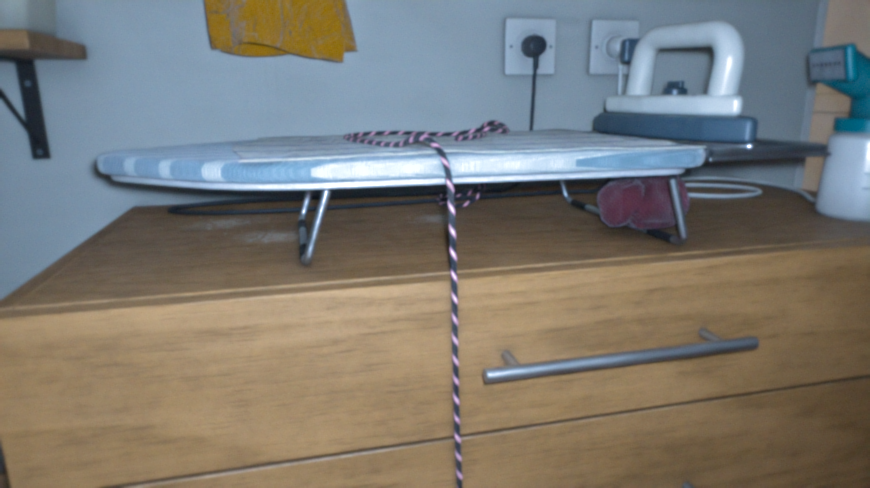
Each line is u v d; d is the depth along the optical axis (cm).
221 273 51.1
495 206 80.0
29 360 42.6
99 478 45.8
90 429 44.8
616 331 53.8
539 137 66.5
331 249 58.6
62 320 42.4
